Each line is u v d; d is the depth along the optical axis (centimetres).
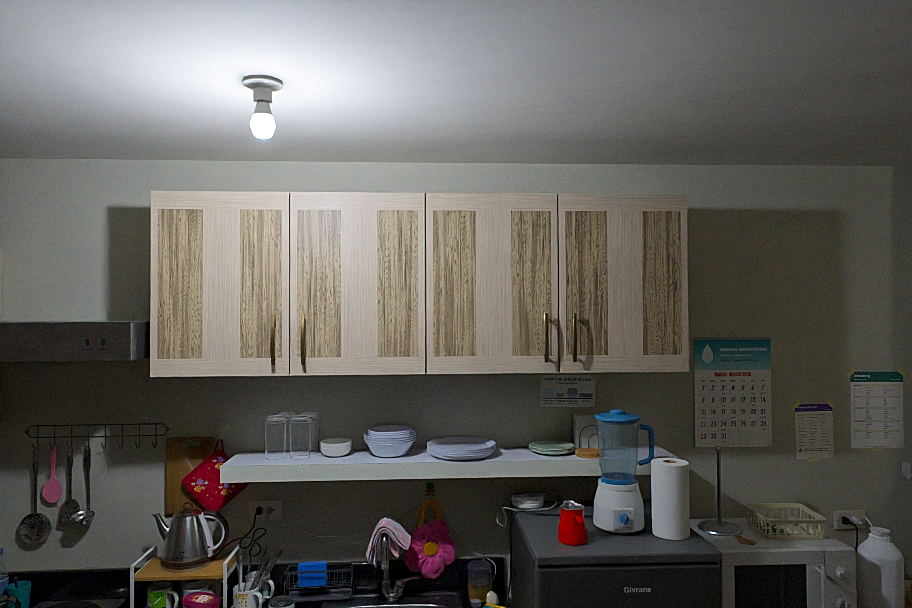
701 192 254.7
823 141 221.3
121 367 241.3
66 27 131.3
